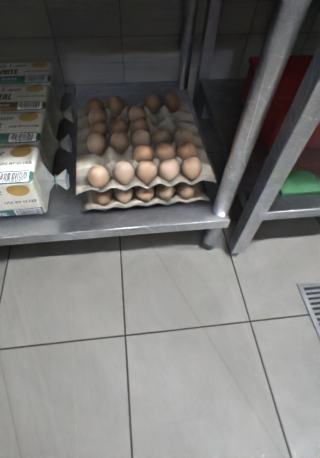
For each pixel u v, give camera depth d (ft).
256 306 2.331
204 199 2.184
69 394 1.943
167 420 1.878
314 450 1.815
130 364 2.060
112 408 1.905
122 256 2.554
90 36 2.798
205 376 2.031
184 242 2.656
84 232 2.068
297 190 2.120
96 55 2.941
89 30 2.750
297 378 2.042
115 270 2.475
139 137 2.070
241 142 1.614
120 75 3.138
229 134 2.526
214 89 2.932
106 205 2.137
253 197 1.978
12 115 2.189
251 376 2.040
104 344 2.131
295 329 2.236
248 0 2.701
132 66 3.074
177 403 1.933
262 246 2.657
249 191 2.152
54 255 2.539
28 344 2.114
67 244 2.607
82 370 2.028
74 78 3.106
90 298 2.327
